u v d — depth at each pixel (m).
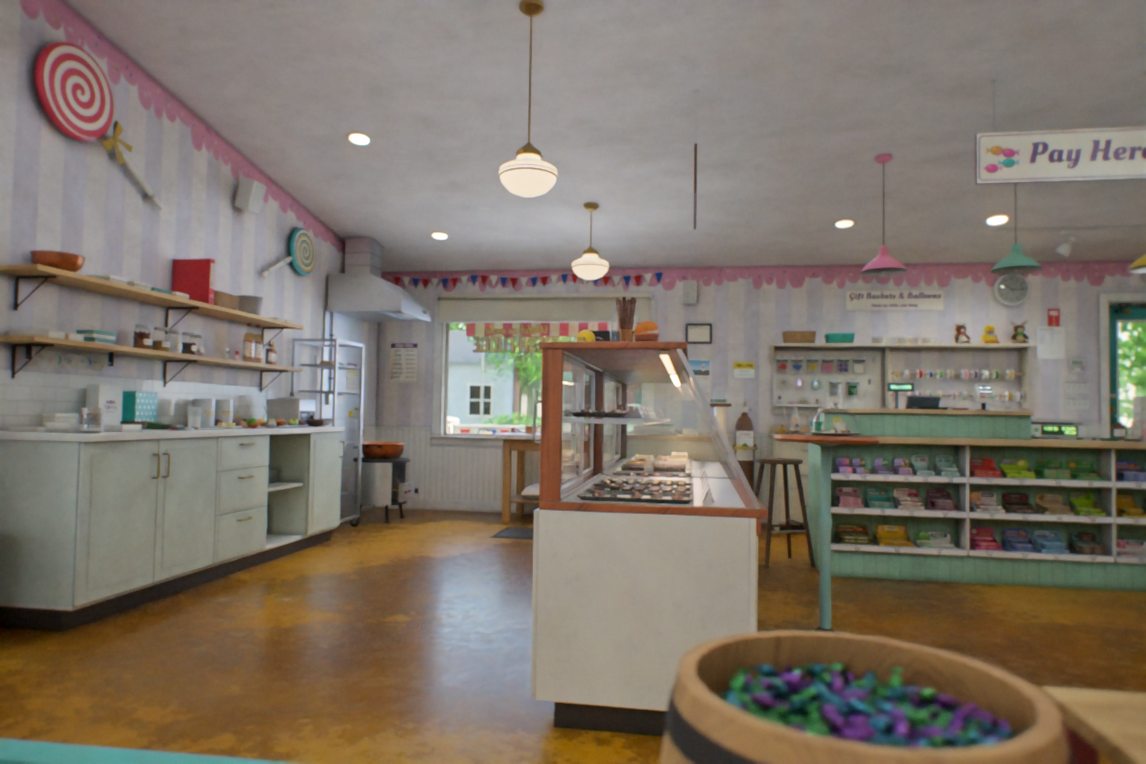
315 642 3.352
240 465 4.668
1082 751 0.932
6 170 3.732
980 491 4.944
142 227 4.656
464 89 4.707
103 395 4.139
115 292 4.284
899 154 5.256
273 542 5.186
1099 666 3.205
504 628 3.621
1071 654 3.365
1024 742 0.726
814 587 4.616
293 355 6.324
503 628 3.620
